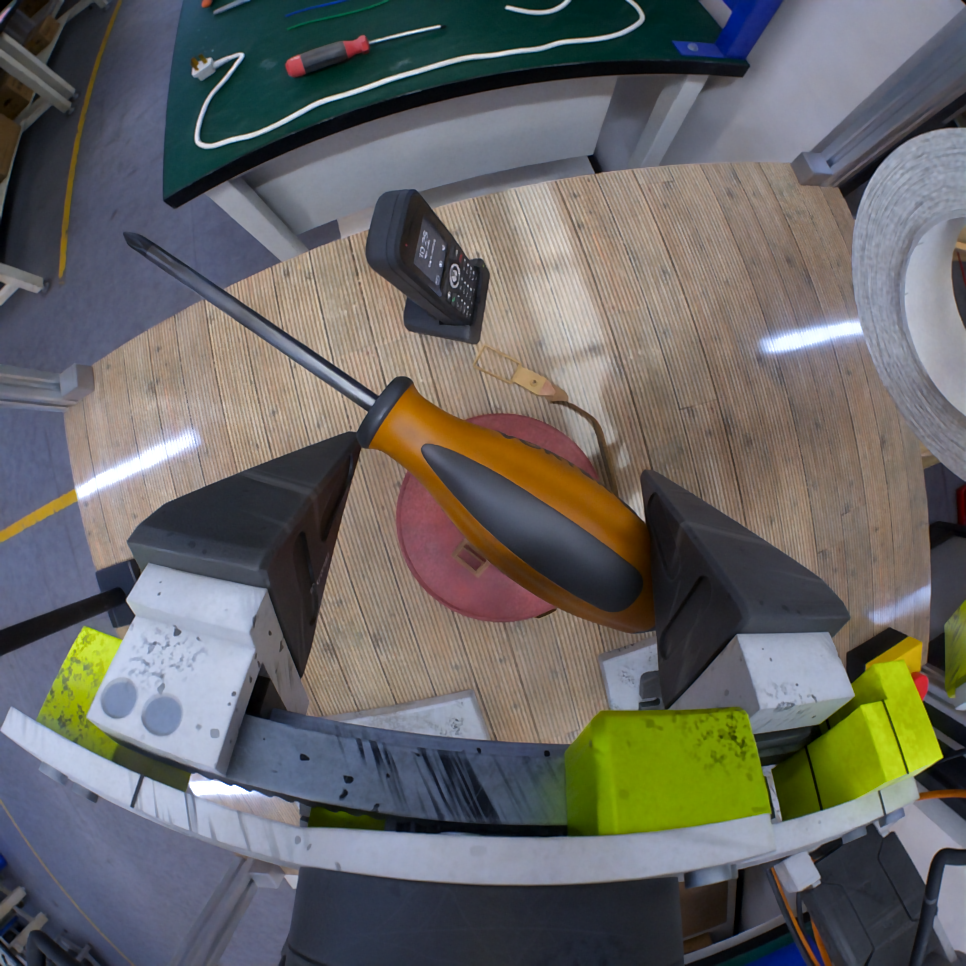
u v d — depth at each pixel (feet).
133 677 0.164
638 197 1.081
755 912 3.545
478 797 0.168
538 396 1.123
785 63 1.109
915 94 0.507
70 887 4.808
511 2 1.255
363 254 1.106
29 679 4.338
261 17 1.264
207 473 1.151
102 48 3.620
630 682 1.110
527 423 1.056
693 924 3.119
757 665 0.203
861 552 1.132
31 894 5.084
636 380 1.116
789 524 1.132
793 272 1.083
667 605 0.308
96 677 0.187
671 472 1.129
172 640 0.185
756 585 0.236
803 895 0.518
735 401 1.114
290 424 1.138
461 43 1.281
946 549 3.317
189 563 0.199
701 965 1.602
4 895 5.386
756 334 1.100
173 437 1.146
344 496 0.342
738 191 1.070
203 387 1.136
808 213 1.066
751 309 1.095
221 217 3.887
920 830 1.226
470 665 1.170
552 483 0.332
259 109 1.311
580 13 1.254
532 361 1.118
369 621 1.168
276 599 0.217
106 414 1.146
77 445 1.155
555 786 0.175
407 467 0.347
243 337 1.125
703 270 1.092
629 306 1.104
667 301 1.100
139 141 3.807
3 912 3.624
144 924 4.739
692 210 1.079
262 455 1.145
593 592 0.337
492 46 1.280
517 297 1.108
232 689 0.174
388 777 0.170
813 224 1.068
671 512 0.324
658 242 1.089
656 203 1.081
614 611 0.348
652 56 1.267
